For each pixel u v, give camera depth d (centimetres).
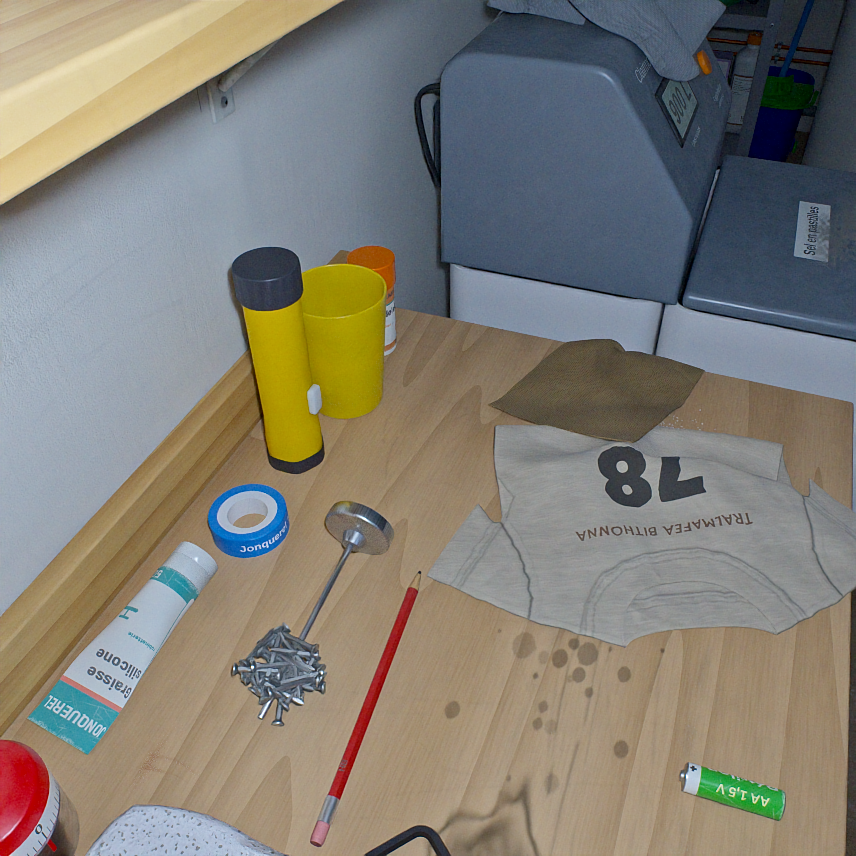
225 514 55.0
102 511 50.6
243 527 56.1
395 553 54.2
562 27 70.3
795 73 291.8
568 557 53.0
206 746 44.3
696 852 39.7
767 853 39.6
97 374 48.4
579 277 74.7
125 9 18.6
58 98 15.7
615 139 65.6
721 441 59.7
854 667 142.5
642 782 42.4
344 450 61.7
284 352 53.0
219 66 20.1
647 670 47.3
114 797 42.3
